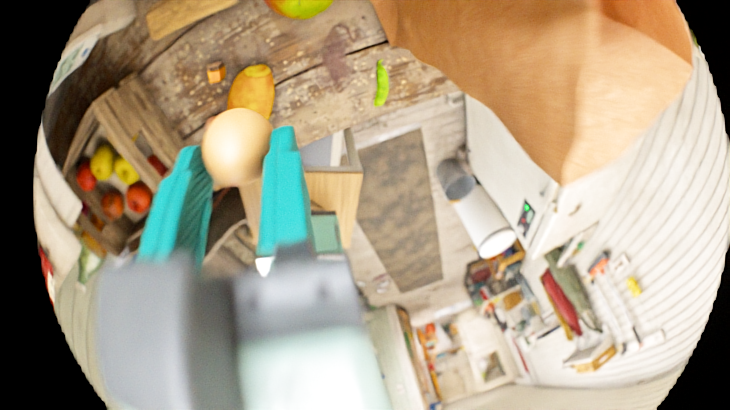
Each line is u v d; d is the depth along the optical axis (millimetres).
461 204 1861
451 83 417
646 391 379
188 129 346
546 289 1820
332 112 409
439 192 1972
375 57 357
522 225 1107
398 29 284
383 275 2760
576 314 1491
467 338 4867
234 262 1416
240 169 95
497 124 1041
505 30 94
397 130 1476
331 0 212
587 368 1074
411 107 1386
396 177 1746
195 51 263
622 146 91
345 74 366
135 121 234
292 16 206
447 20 143
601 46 136
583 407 937
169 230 68
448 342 5550
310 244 71
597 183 737
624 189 908
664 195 610
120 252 349
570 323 1508
